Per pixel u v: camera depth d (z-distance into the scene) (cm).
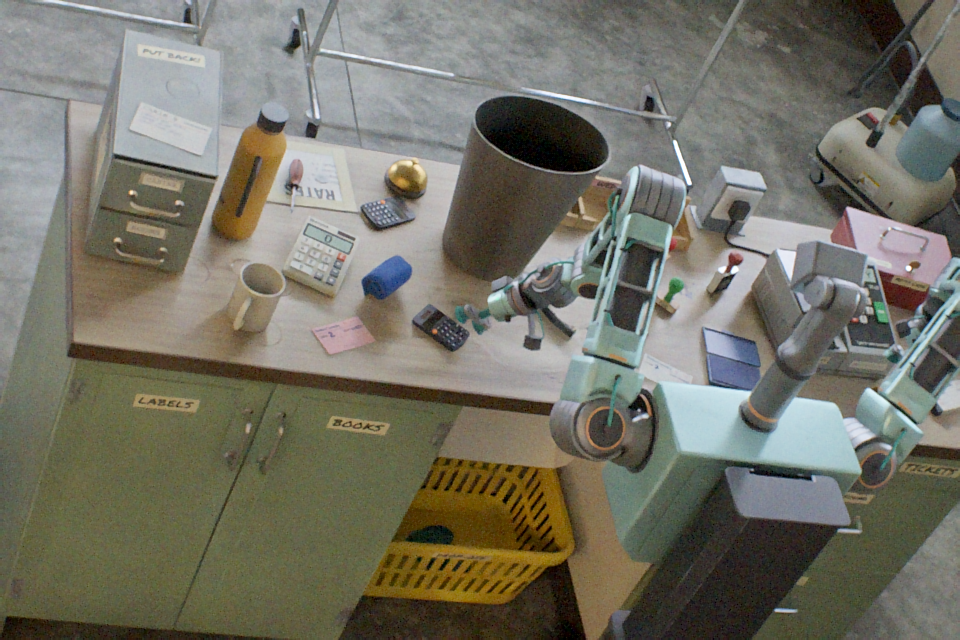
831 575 384.7
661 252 280.8
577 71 569.3
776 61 621.6
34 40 479.8
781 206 559.8
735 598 276.8
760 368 349.5
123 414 304.8
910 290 378.3
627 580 380.2
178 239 301.2
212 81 310.7
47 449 310.1
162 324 297.5
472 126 319.8
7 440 358.4
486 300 333.0
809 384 351.8
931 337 293.5
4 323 406.0
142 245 301.2
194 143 297.2
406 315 321.9
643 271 279.1
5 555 341.9
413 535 406.6
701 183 551.8
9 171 441.1
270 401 309.9
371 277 318.2
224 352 298.5
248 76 504.2
